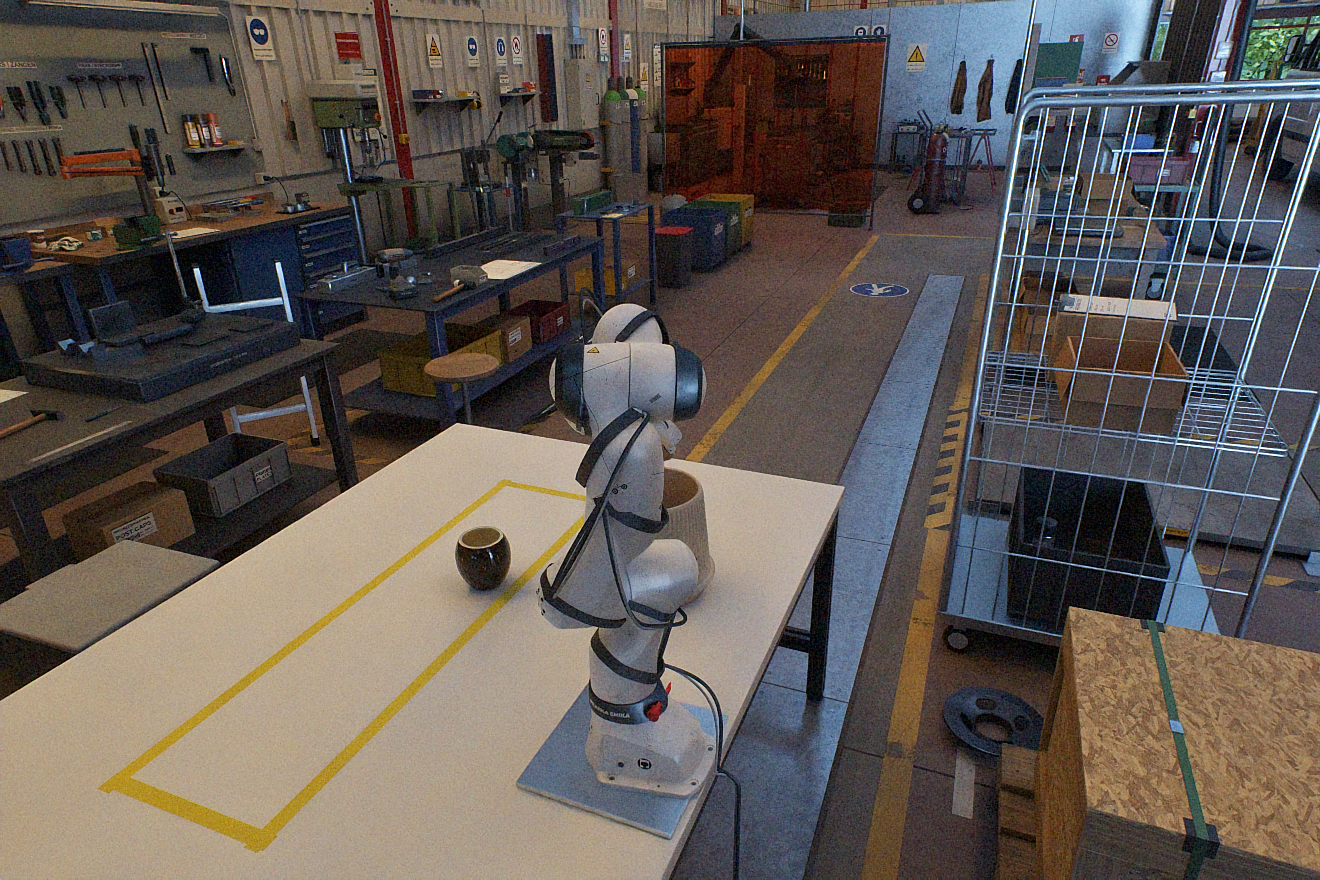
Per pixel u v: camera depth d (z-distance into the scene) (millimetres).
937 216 10394
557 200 10054
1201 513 2956
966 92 13978
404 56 7690
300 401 5016
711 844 2127
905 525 3553
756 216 10715
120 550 2331
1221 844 1344
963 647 2772
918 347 5732
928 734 2459
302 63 6610
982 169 14339
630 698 1327
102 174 4965
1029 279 5544
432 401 4386
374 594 1888
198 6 5423
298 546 2086
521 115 9646
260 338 3196
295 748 1469
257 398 5056
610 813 1312
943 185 10900
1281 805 1410
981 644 2829
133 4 5043
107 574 2222
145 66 5441
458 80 8437
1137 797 1423
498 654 1686
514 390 5125
